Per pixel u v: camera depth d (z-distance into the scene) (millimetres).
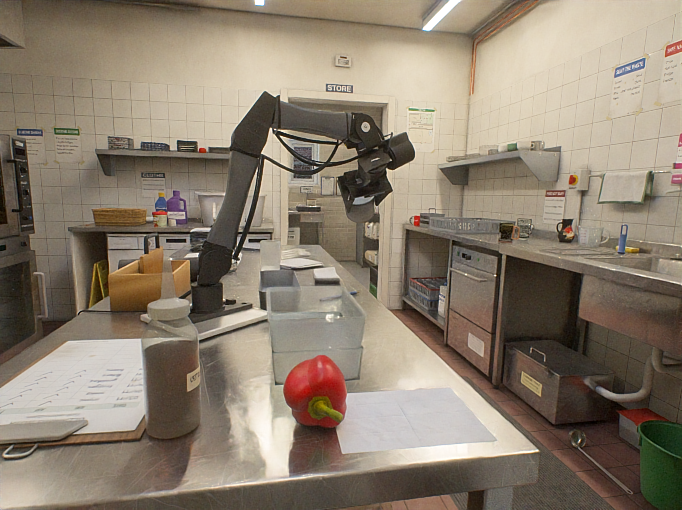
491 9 3340
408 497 406
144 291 901
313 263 1520
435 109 3909
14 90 3247
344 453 418
